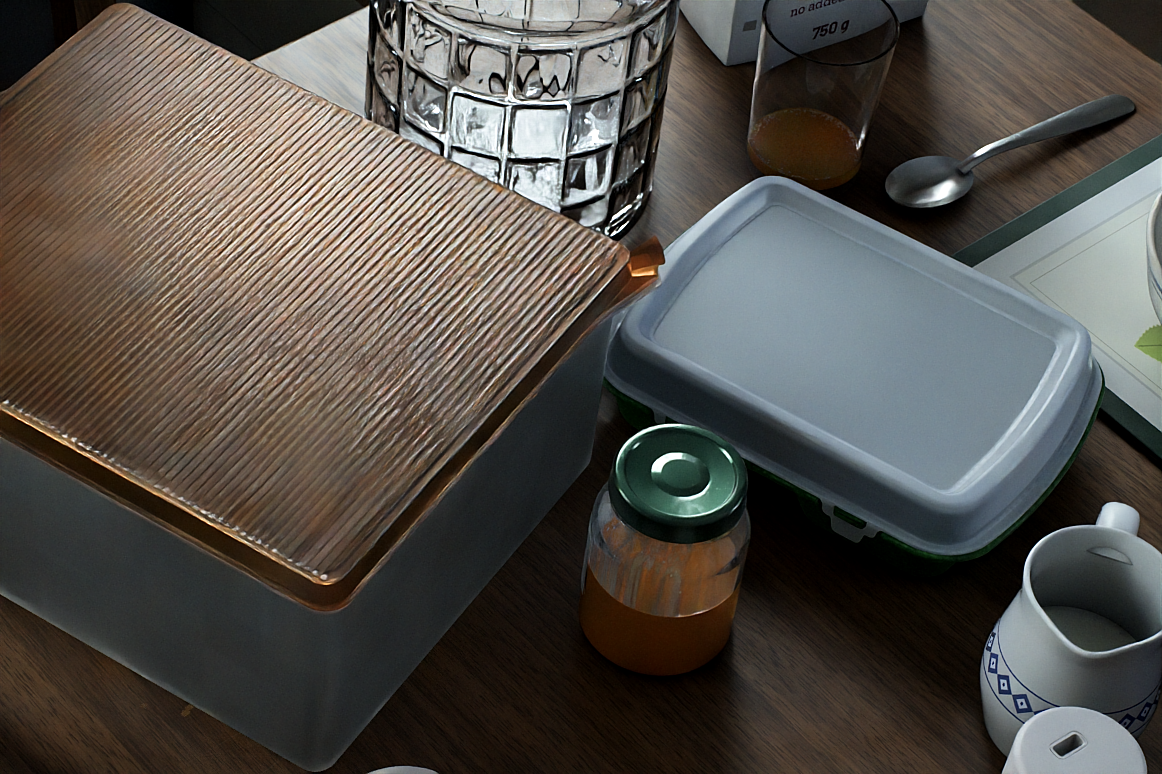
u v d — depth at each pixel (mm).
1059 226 1563
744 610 1364
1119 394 1479
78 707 1290
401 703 1308
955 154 1603
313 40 1619
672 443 1288
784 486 1370
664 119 1601
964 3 1697
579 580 1368
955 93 1639
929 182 1581
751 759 1305
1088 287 1532
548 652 1336
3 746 1272
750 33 1623
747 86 1627
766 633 1356
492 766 1289
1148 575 1281
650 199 1555
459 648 1333
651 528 1260
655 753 1302
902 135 1610
